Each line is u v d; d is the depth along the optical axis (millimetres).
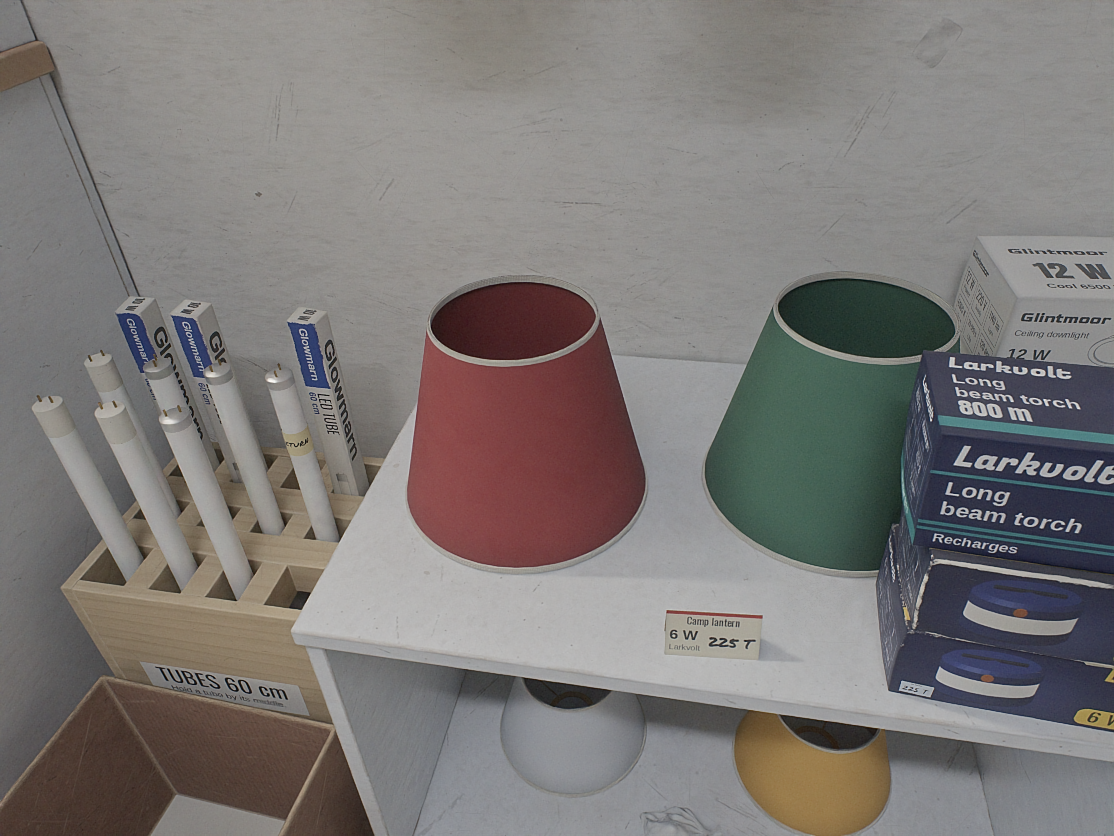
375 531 723
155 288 1017
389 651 628
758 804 949
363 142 845
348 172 869
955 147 739
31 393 872
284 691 912
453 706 1070
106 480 995
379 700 797
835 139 755
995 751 936
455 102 801
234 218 932
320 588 672
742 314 884
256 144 870
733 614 588
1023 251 725
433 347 632
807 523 652
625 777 988
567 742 937
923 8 678
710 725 1040
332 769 856
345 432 923
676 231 840
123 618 883
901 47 699
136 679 961
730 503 704
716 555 685
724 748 1014
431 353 638
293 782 961
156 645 905
